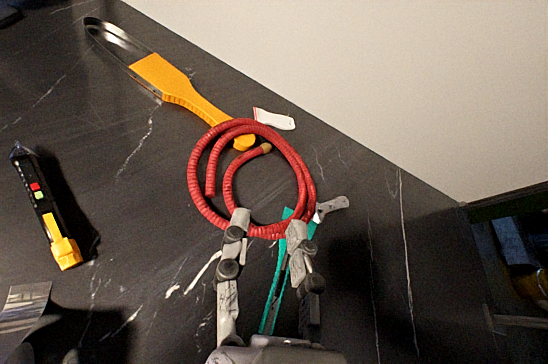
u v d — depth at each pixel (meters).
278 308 0.333
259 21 0.428
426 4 0.359
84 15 0.395
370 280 0.446
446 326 0.491
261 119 0.479
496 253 2.405
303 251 0.155
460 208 0.750
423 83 0.461
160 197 0.328
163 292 0.283
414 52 0.418
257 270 0.350
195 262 0.314
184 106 0.410
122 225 0.293
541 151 0.536
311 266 0.148
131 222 0.299
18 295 0.227
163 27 0.469
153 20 0.465
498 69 0.413
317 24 0.412
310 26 0.417
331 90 0.515
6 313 0.214
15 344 0.181
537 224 2.471
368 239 0.490
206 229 0.340
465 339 0.501
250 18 0.427
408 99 0.496
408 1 0.360
